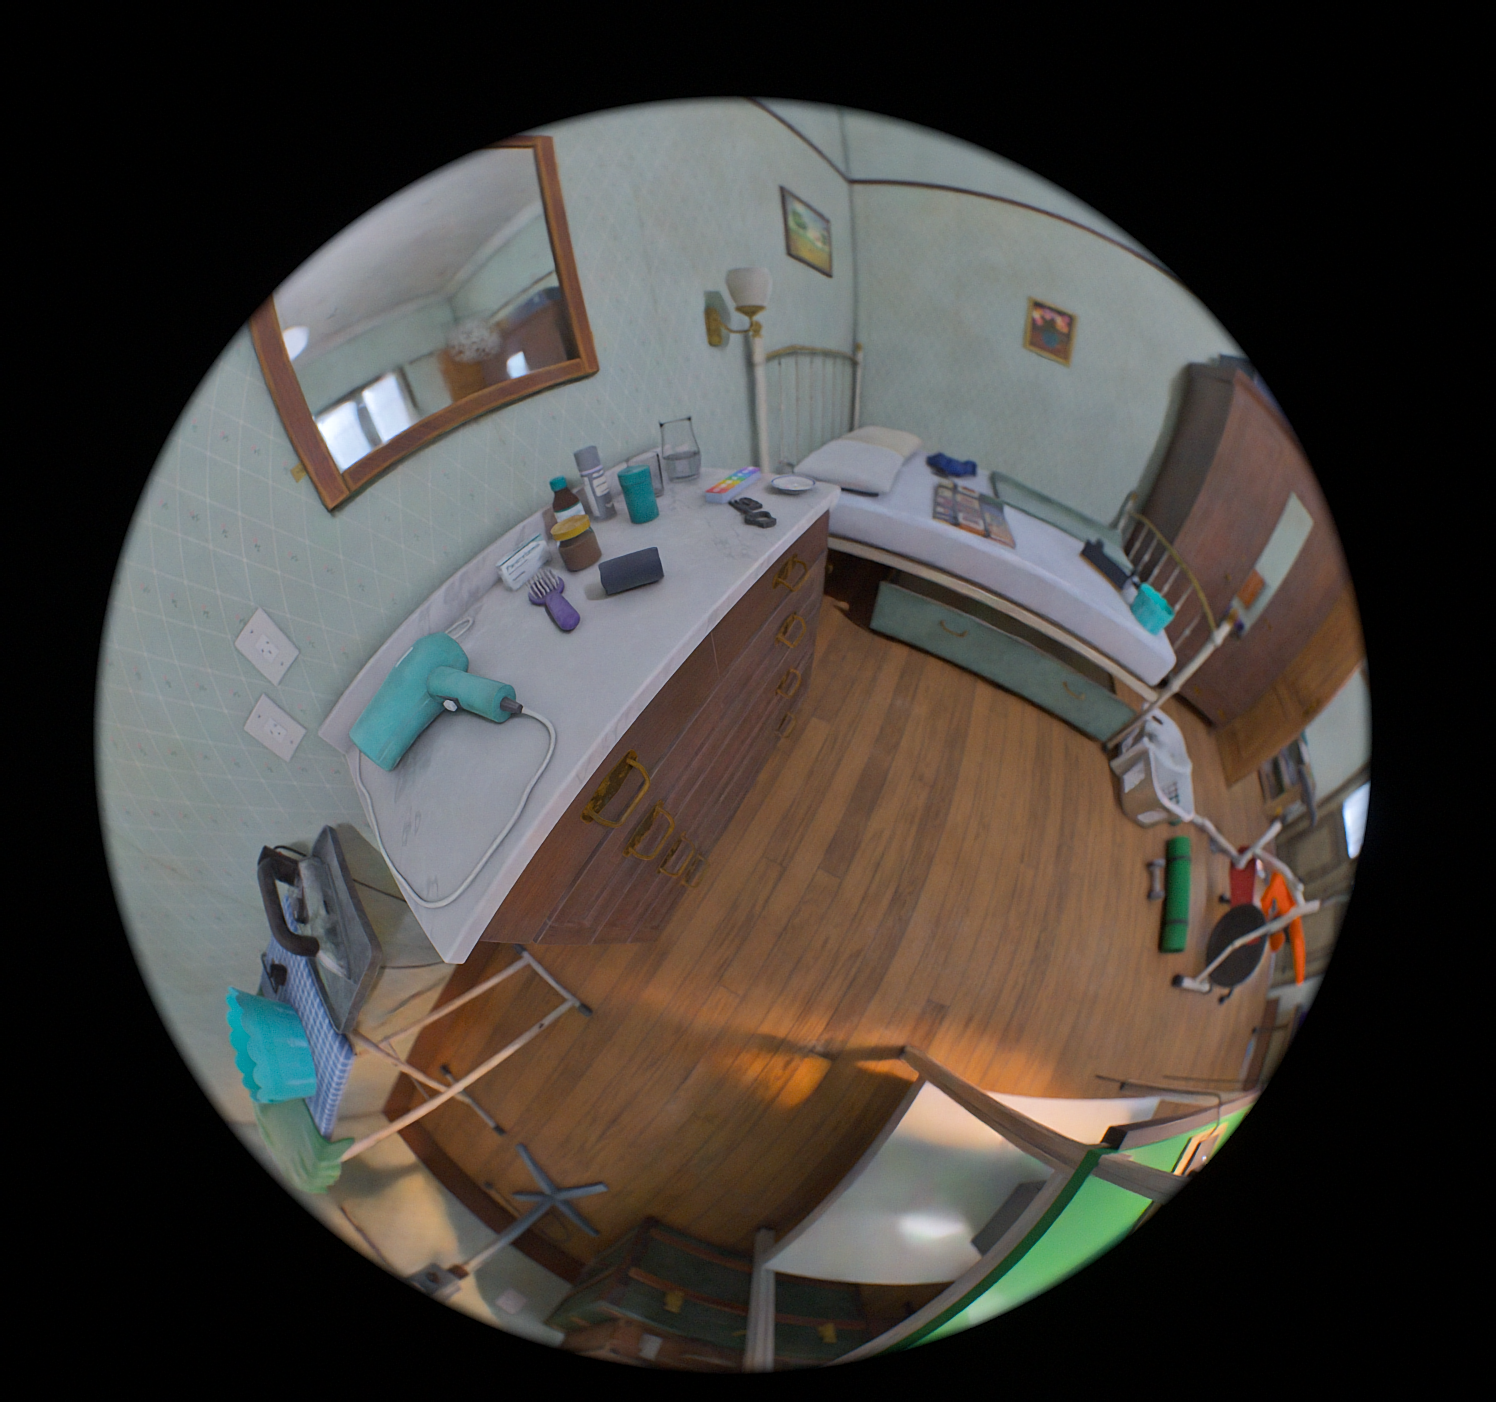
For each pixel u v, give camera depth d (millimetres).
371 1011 468
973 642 1261
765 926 1000
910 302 831
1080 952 741
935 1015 772
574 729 358
